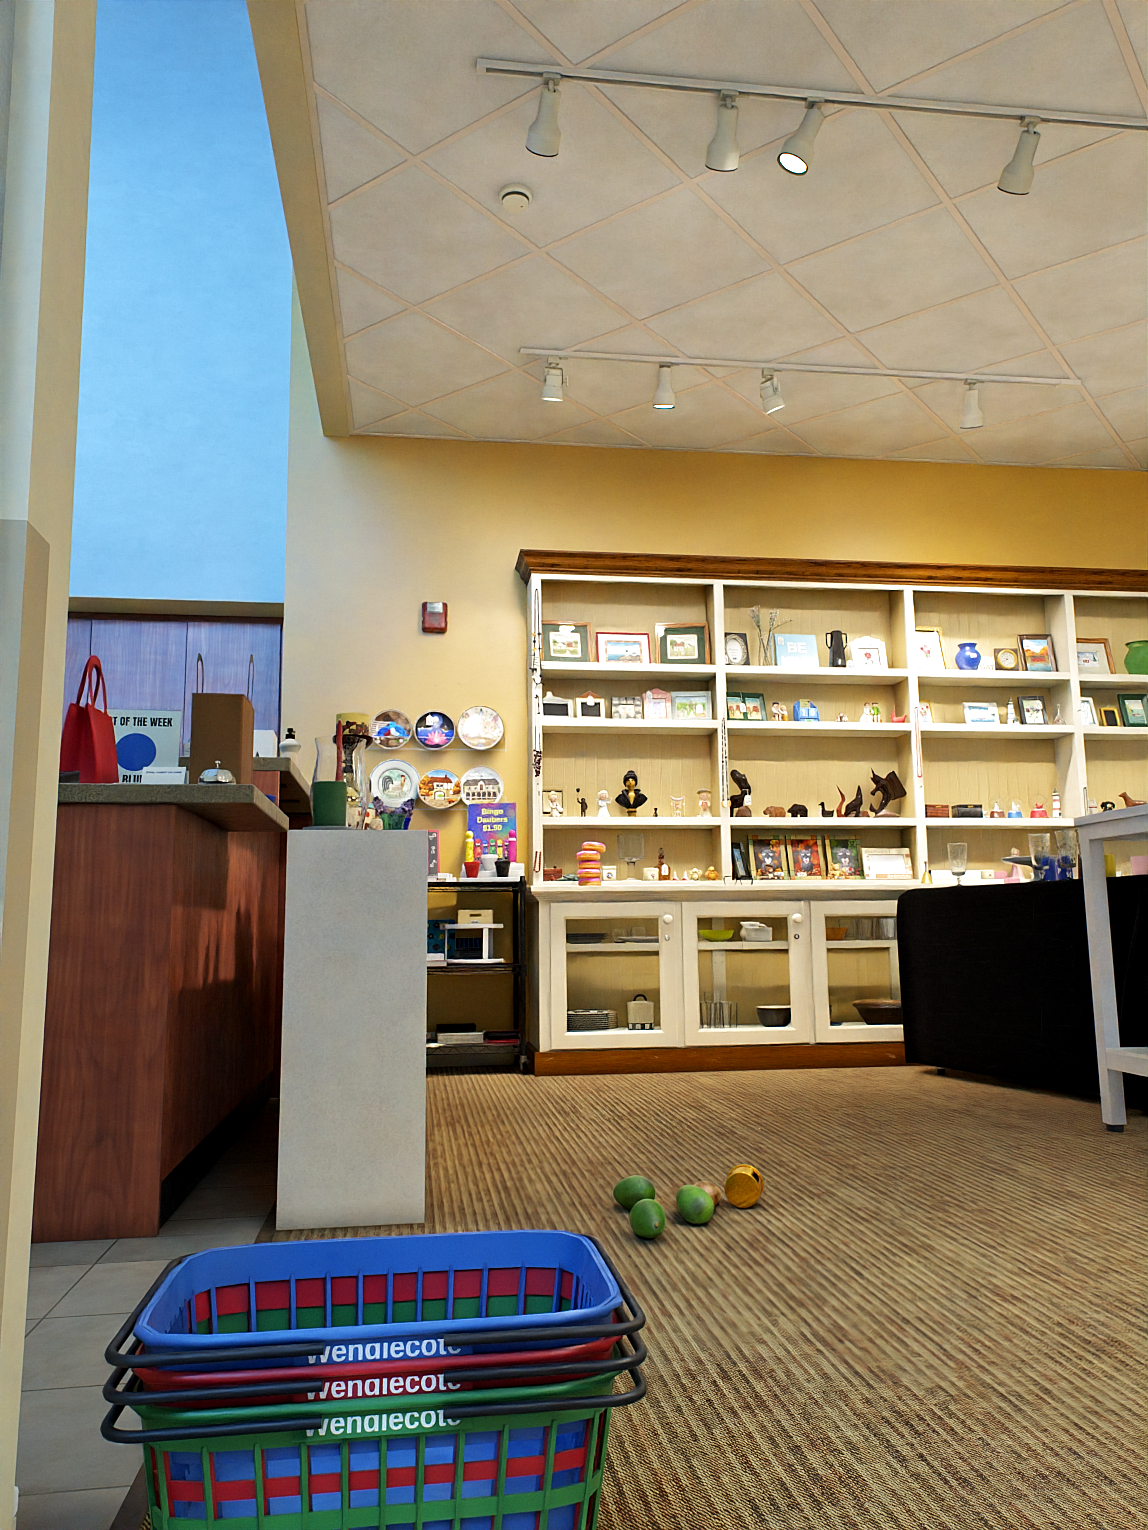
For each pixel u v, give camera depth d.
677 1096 4.135
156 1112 2.347
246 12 6.138
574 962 5.283
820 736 5.613
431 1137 3.373
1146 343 4.767
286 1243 1.267
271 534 5.745
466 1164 2.977
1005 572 5.616
